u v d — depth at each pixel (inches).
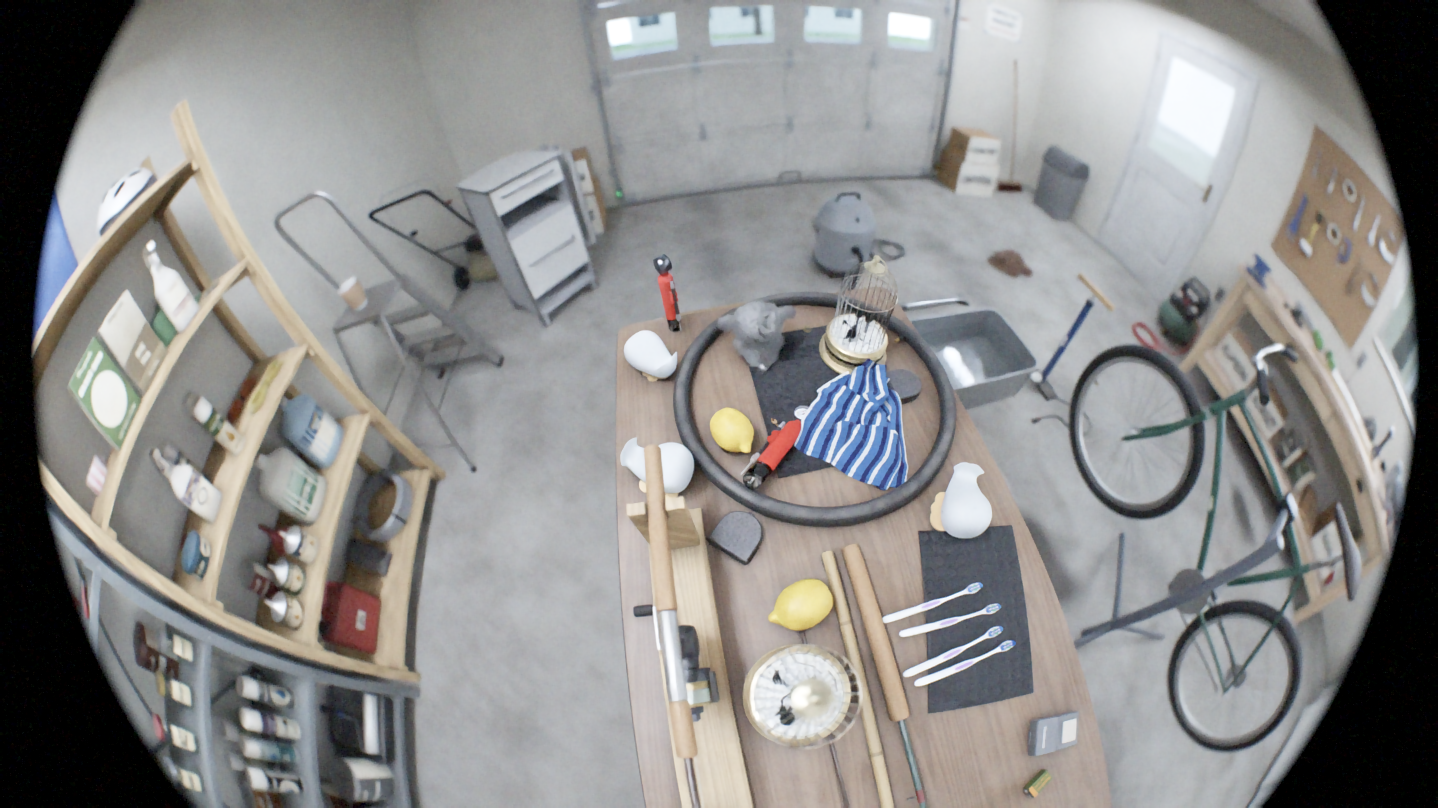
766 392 34.06
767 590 23.60
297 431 33.96
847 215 78.80
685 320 41.02
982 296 84.71
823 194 121.36
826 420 31.53
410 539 49.17
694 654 17.79
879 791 13.78
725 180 123.80
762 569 24.56
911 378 33.06
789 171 122.34
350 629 33.29
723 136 112.87
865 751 16.03
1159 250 77.20
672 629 16.31
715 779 15.31
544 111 97.78
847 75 101.80
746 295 88.88
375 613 39.40
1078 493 50.86
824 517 25.40
